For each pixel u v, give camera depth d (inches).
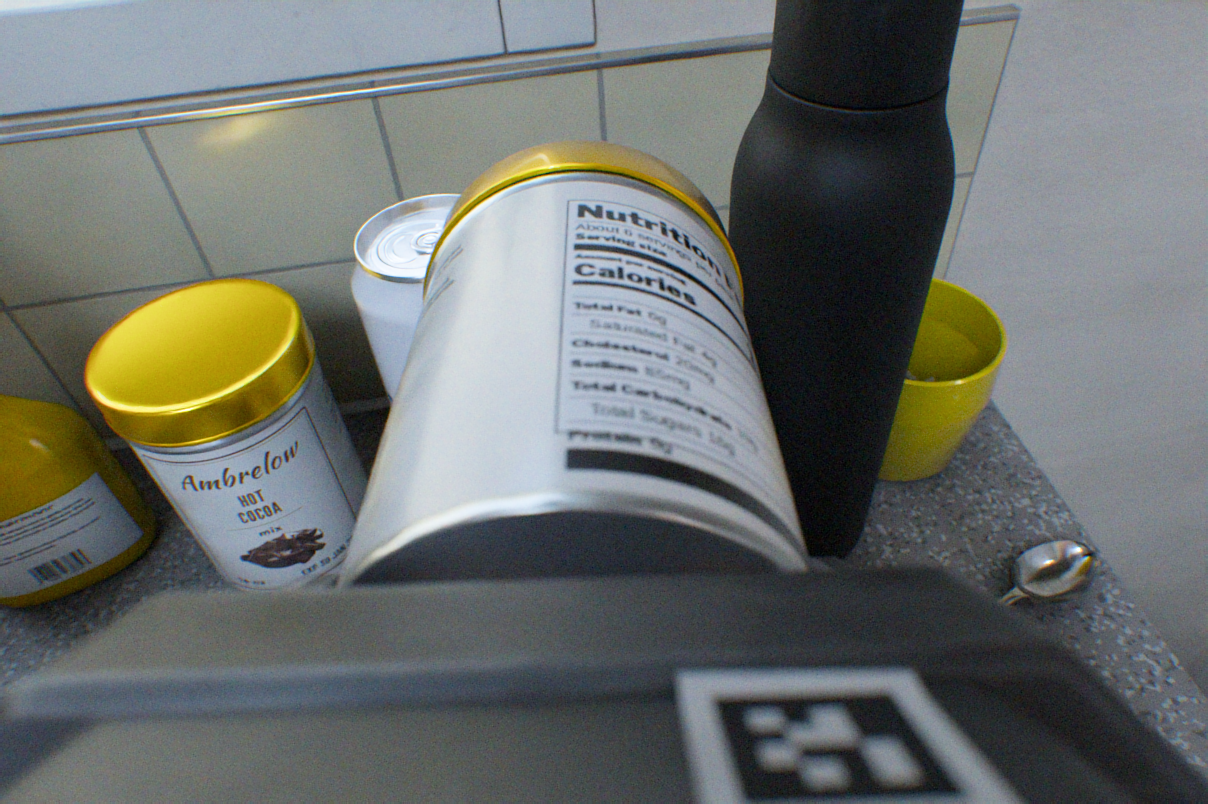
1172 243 19.82
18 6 12.40
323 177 14.74
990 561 14.85
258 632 3.03
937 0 8.07
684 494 4.46
